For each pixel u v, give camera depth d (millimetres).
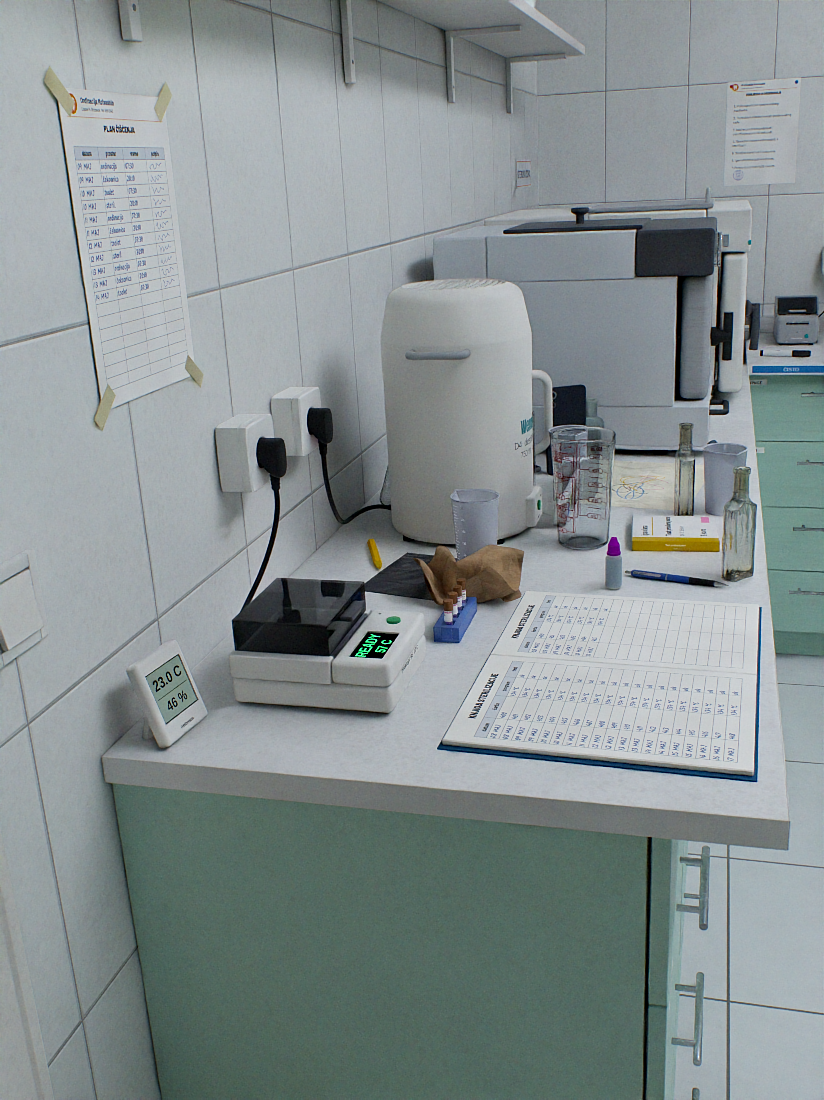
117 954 1170
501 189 3010
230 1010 1202
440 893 1081
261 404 1485
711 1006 1996
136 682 1108
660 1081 1089
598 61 3433
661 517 1722
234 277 1388
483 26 2306
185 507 1283
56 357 1022
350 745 1116
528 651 1291
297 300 1596
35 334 990
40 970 1034
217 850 1134
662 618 1364
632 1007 1067
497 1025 1116
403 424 1648
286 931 1146
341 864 1100
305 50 1590
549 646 1301
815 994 2011
